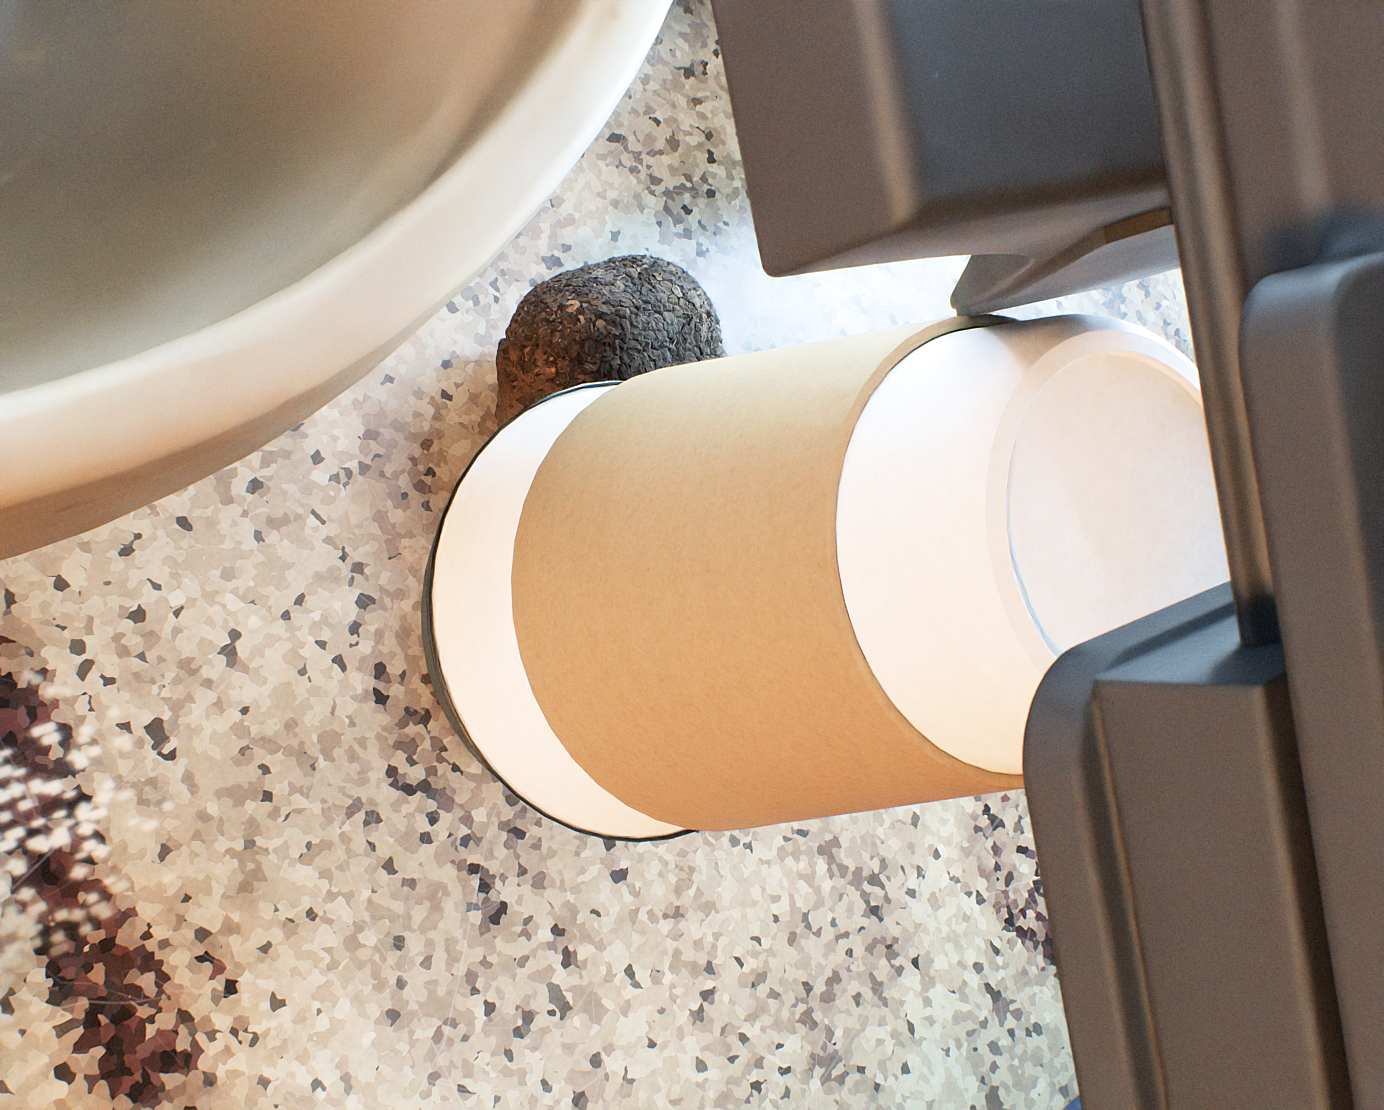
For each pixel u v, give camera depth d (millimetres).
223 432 166
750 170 74
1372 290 55
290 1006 276
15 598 271
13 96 276
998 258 137
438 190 182
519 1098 292
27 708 267
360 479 307
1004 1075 346
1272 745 61
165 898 271
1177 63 63
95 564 279
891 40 67
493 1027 293
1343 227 59
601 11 198
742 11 72
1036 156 72
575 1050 300
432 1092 285
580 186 350
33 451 152
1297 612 57
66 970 260
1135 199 81
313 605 296
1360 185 59
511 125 188
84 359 197
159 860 272
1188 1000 66
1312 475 55
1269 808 61
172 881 272
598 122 195
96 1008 261
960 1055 342
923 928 345
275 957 277
